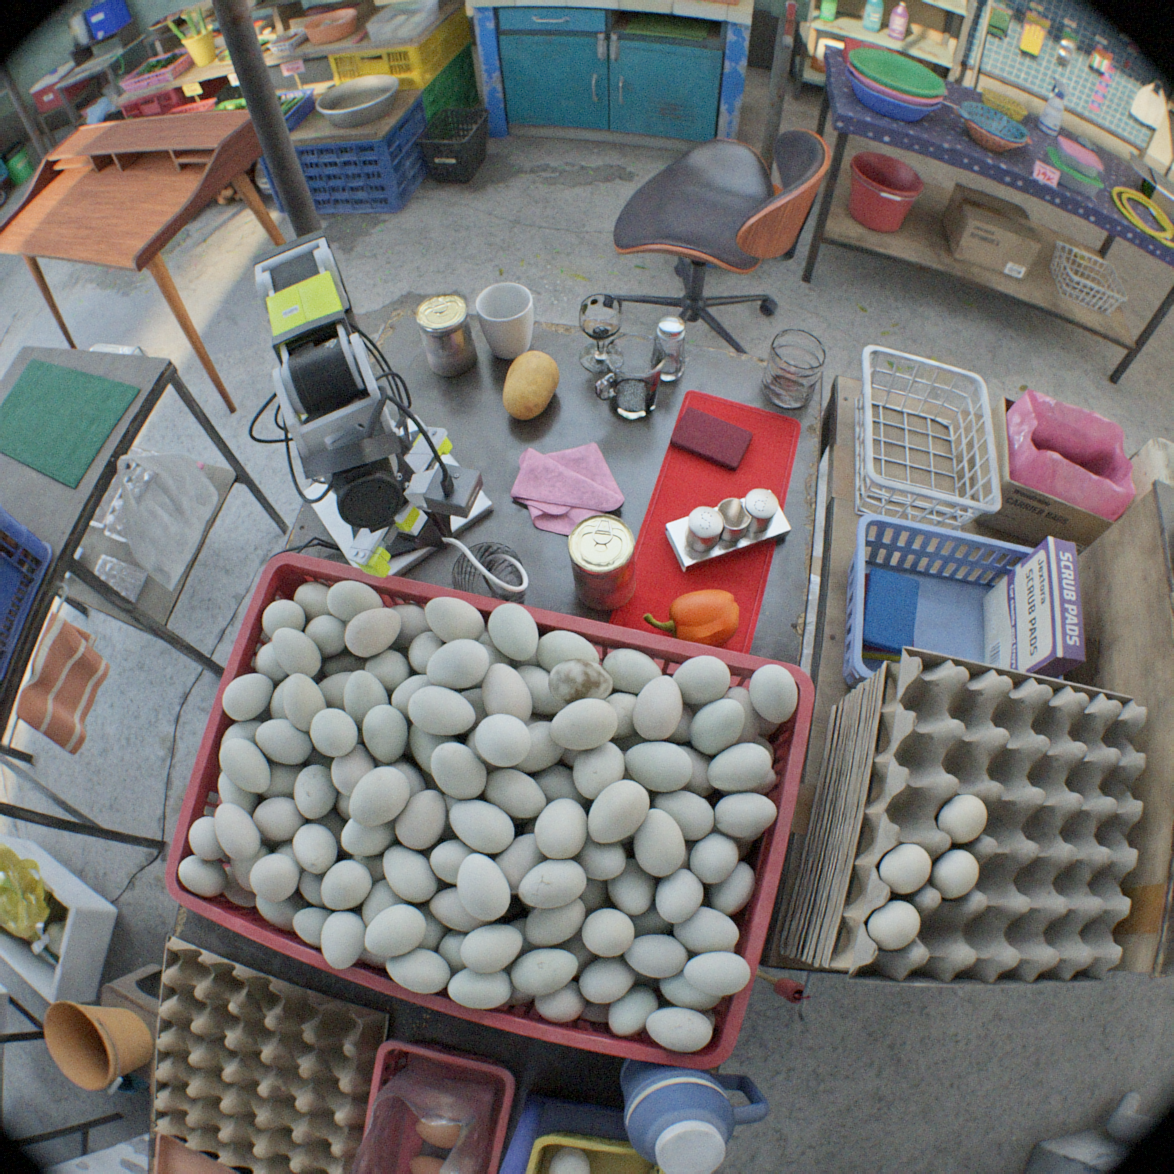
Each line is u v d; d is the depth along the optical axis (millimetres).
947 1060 1365
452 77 2523
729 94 2284
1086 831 536
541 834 616
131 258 1482
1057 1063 1303
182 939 751
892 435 999
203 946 749
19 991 1431
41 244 1605
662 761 650
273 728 688
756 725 710
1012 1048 1350
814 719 846
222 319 2360
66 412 1244
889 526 841
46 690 1098
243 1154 616
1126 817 522
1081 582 770
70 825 1249
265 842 702
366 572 702
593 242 2408
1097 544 737
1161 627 571
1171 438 2071
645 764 655
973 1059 1355
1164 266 2528
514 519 960
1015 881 539
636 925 644
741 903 644
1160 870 470
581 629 740
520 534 951
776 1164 1294
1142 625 610
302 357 558
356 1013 679
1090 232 2570
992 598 860
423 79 2299
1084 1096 1234
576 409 1025
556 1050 706
